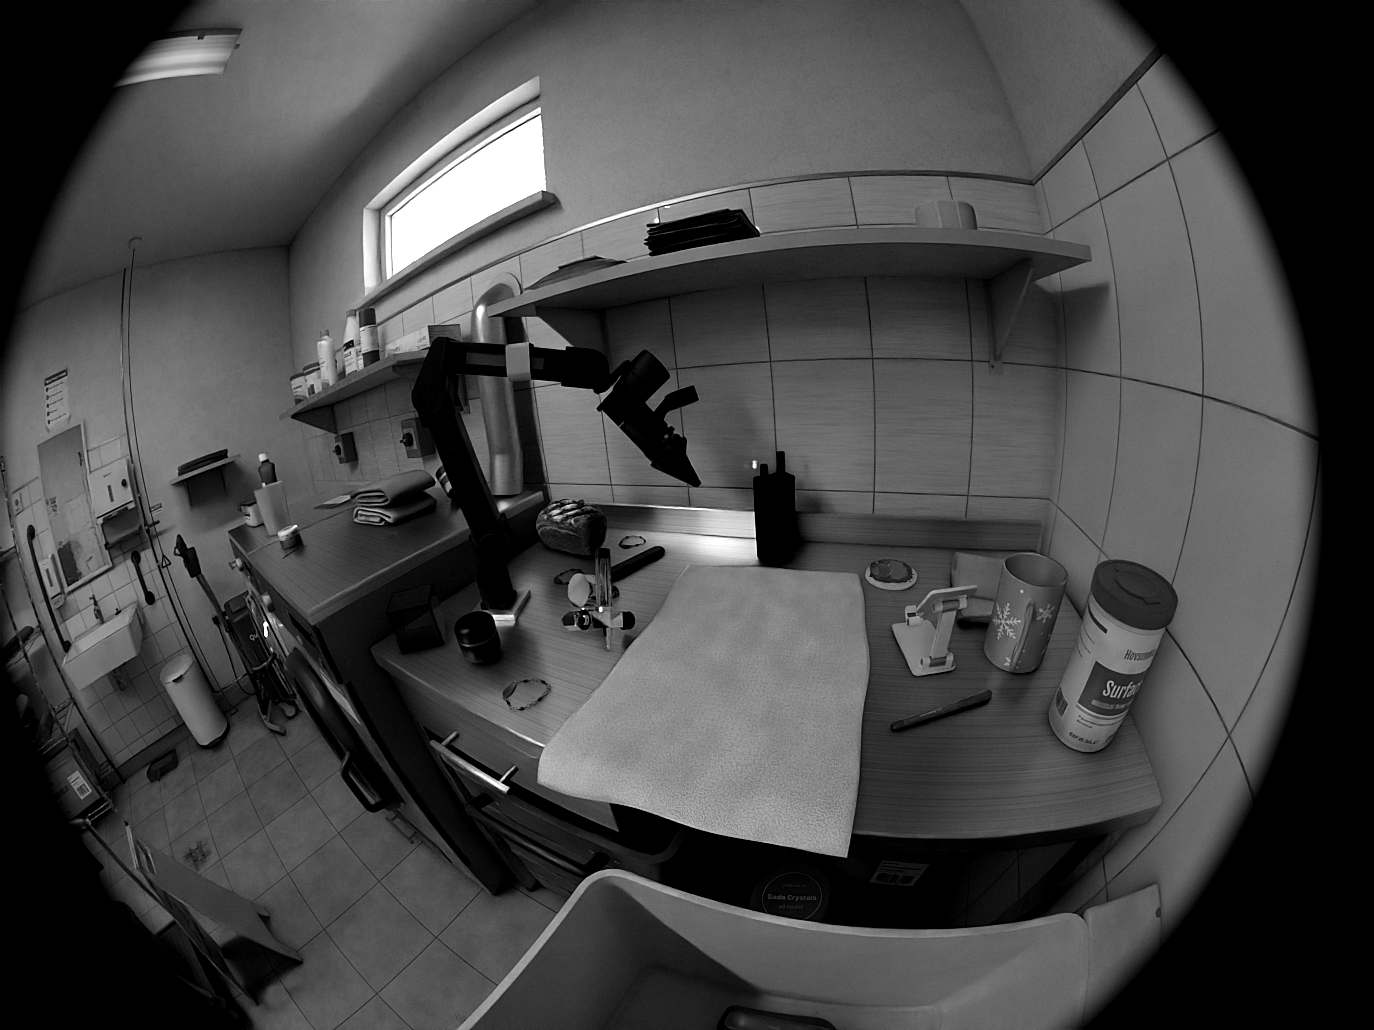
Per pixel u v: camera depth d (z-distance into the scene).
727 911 0.244
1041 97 0.253
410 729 0.690
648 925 0.313
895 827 0.254
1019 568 0.416
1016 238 0.331
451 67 0.847
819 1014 0.232
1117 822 0.131
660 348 0.879
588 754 0.394
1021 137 0.385
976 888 0.441
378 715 0.628
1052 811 0.188
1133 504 0.300
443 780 0.744
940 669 0.416
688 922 0.276
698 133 0.686
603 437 1.009
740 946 0.258
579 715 0.454
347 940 0.528
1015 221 0.469
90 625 0.587
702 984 0.317
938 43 0.372
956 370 0.626
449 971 0.546
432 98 0.918
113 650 0.598
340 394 1.283
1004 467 0.626
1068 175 0.291
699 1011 0.274
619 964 0.305
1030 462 0.595
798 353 0.757
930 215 0.417
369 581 0.641
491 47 0.770
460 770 0.583
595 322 0.892
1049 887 0.191
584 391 0.995
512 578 0.835
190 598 1.268
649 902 0.289
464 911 0.755
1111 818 0.136
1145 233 0.171
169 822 0.520
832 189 0.619
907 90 0.465
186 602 1.240
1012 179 0.436
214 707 1.177
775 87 0.579
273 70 0.420
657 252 0.617
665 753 0.389
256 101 0.495
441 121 0.934
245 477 1.633
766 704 0.438
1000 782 0.248
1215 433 0.128
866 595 0.618
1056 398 0.535
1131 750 0.179
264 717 1.331
